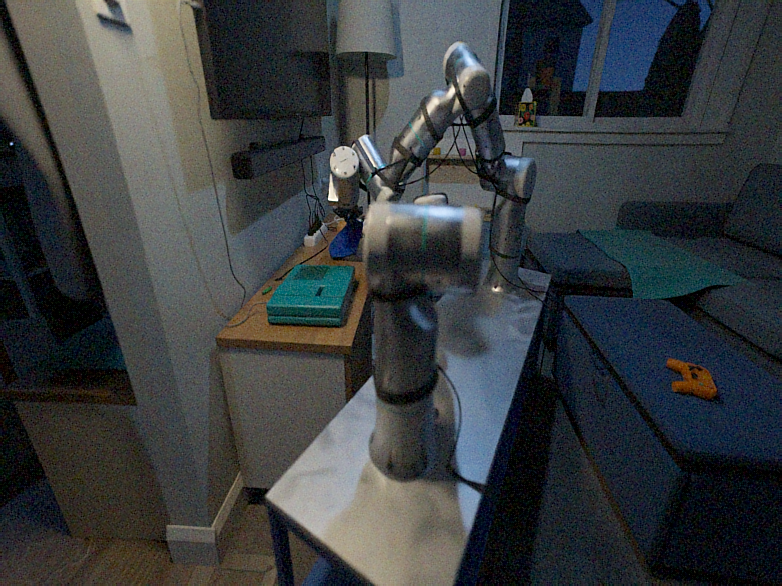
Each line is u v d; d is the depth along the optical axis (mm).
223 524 1039
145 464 987
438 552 561
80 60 611
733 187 2356
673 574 1042
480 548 869
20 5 592
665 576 1036
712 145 2281
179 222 823
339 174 1101
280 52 1173
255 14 995
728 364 1153
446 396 871
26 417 953
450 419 806
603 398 1239
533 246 2207
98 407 927
